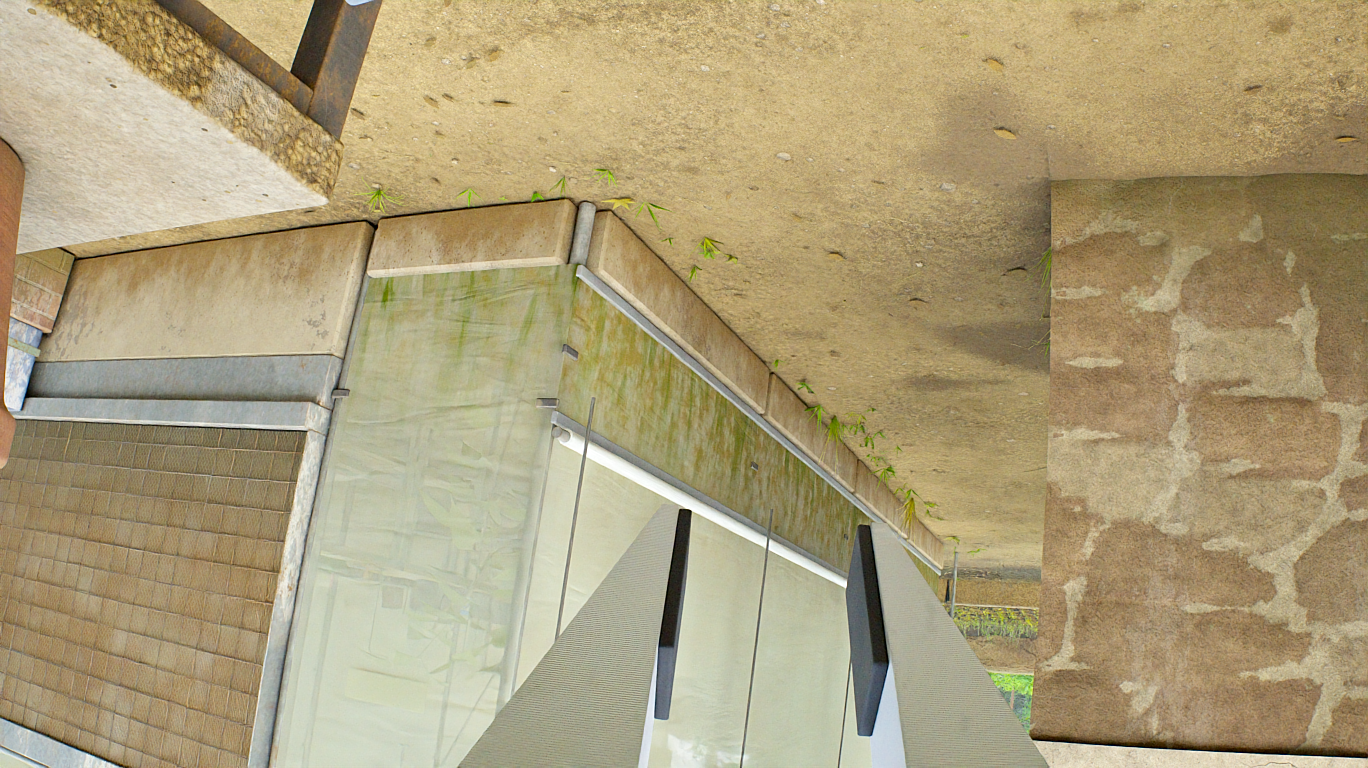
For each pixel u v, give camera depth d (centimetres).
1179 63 161.3
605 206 250.5
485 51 189.7
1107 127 184.9
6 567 297.6
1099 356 191.5
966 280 264.6
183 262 303.3
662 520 14.8
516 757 10.3
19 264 307.9
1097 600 177.7
